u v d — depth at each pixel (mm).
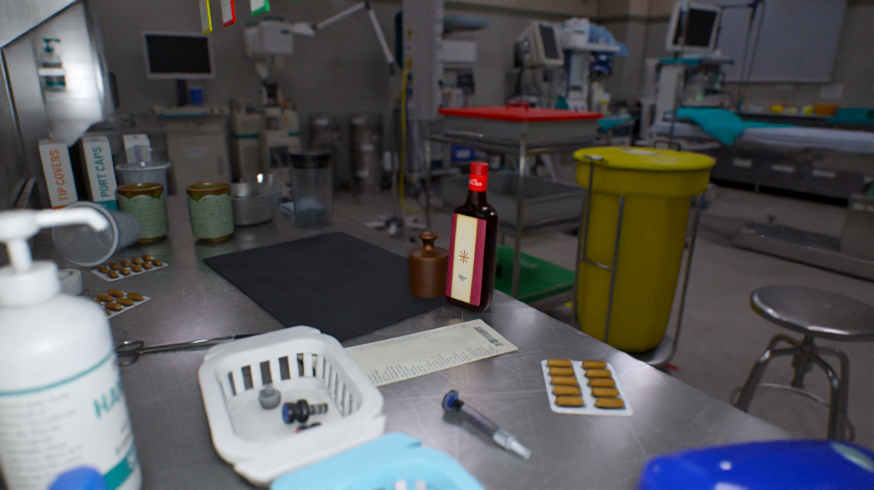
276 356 448
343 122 5420
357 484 296
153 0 4208
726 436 401
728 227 4174
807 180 5029
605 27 7046
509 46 6389
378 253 817
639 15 6834
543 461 374
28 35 1787
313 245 855
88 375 291
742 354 2205
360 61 5354
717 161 5740
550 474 362
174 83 4451
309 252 820
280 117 4712
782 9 5547
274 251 823
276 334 466
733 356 2189
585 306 1928
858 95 5165
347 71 5303
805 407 1838
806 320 1347
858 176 4675
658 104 4625
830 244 3336
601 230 1799
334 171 5504
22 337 268
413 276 648
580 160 1778
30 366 268
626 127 3980
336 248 840
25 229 272
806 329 1322
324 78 5186
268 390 423
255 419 412
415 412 430
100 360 299
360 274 728
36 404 274
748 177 5491
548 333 567
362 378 397
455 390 431
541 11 6532
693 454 272
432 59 4180
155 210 869
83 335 287
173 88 4456
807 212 4691
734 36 6007
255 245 863
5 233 267
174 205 1138
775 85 5788
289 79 4995
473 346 537
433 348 532
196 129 4158
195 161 4214
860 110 4666
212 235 874
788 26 5528
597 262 1836
